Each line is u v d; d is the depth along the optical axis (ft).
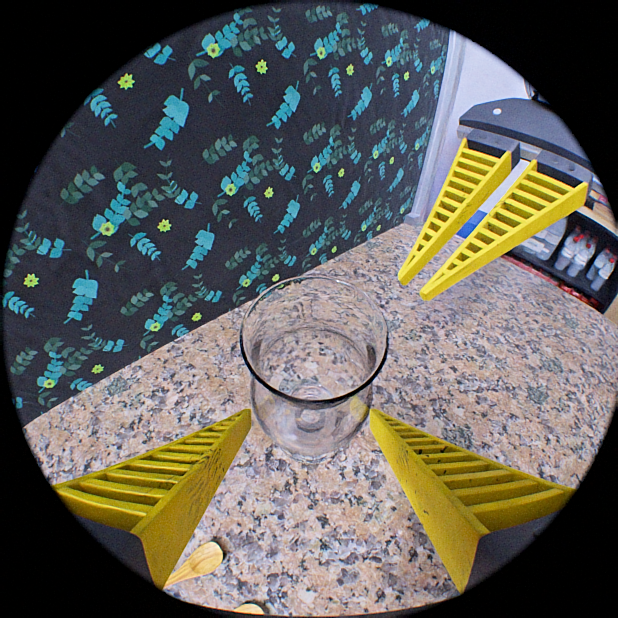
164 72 1.056
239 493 1.290
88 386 1.642
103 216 1.234
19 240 0.989
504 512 0.192
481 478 0.248
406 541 1.155
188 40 1.022
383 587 1.018
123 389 1.659
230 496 1.277
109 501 0.194
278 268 2.323
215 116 1.339
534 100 0.528
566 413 1.613
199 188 1.506
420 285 2.533
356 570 1.072
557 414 1.612
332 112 1.817
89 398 1.592
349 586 1.024
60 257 1.180
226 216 1.727
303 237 2.328
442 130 2.672
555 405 1.660
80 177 1.070
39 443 1.331
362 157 2.280
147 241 1.462
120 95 0.991
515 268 2.832
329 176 2.147
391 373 1.832
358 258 2.820
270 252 2.160
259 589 1.002
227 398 1.661
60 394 1.515
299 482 1.342
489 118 0.578
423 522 0.258
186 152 1.347
